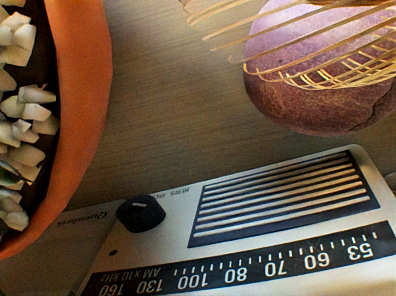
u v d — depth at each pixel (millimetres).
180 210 231
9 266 237
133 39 216
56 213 127
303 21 132
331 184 191
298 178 210
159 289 163
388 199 163
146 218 217
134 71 227
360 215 161
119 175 273
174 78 226
